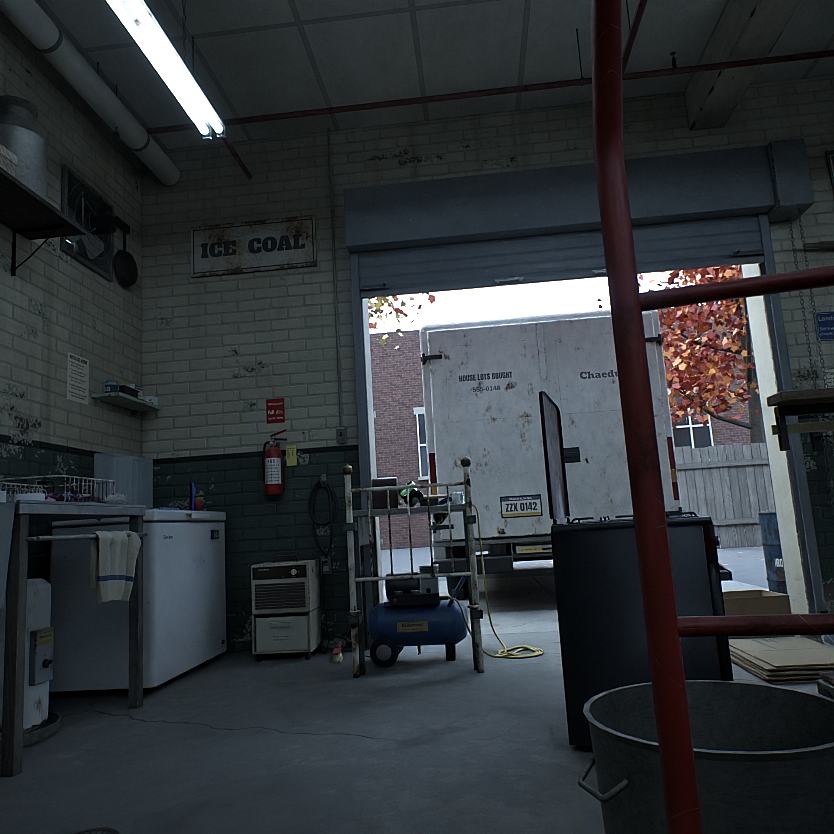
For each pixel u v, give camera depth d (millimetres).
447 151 4495
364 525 3674
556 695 2703
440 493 5355
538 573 8708
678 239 4177
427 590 3507
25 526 2270
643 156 4357
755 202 4036
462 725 2379
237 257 4510
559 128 4441
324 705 2764
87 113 4033
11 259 3257
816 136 4269
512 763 1980
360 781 1911
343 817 1679
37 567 3280
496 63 4017
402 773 1953
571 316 5527
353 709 2676
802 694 926
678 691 500
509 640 3993
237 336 4442
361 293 4303
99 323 3996
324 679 3247
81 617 3181
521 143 4451
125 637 3147
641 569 524
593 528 2101
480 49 3889
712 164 4096
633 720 1001
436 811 1681
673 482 5250
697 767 732
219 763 2134
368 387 4389
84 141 3976
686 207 4072
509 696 2731
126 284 4256
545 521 5245
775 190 4016
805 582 3882
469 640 4075
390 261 4337
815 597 3788
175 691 3182
